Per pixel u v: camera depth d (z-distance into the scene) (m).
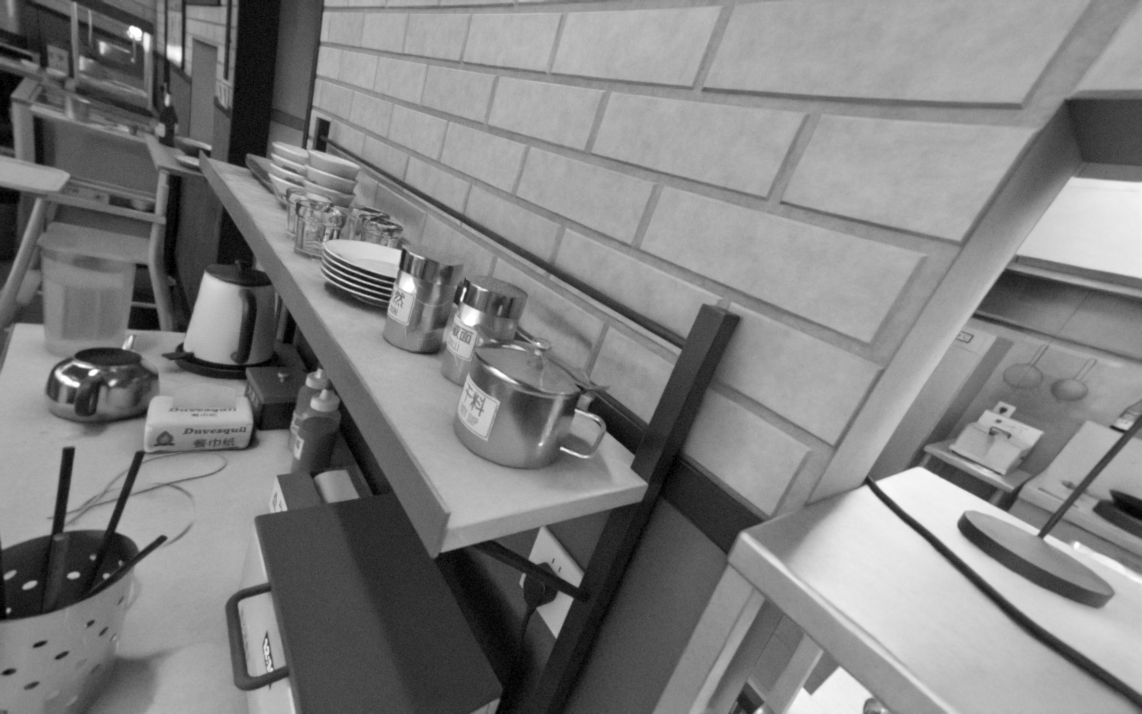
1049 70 0.293
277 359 1.202
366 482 0.936
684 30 0.468
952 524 0.425
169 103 2.900
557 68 0.602
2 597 0.494
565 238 0.577
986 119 0.309
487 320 0.453
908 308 0.329
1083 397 3.371
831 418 0.356
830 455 0.358
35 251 2.350
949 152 0.318
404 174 0.918
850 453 0.380
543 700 0.506
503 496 0.338
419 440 0.366
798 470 0.372
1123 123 0.300
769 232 0.396
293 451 0.951
